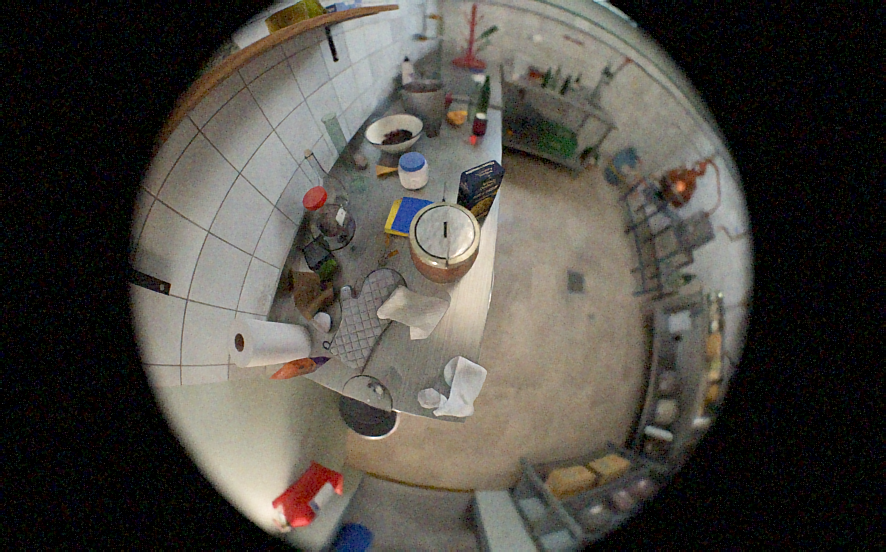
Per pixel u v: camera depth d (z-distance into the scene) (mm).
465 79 1044
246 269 339
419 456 1022
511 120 1801
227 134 180
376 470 957
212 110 114
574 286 1424
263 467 263
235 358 243
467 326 506
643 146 1296
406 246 571
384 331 482
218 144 169
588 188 1780
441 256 374
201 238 196
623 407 1064
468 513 806
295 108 328
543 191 1713
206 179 173
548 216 1623
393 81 760
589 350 1264
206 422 142
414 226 392
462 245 381
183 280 159
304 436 558
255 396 345
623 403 1078
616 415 1047
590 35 525
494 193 485
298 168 442
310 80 316
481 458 1018
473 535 675
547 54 929
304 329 474
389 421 922
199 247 194
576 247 1537
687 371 748
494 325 1335
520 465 978
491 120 788
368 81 572
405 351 484
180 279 151
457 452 1039
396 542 609
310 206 415
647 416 806
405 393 449
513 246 1520
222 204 233
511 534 405
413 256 414
